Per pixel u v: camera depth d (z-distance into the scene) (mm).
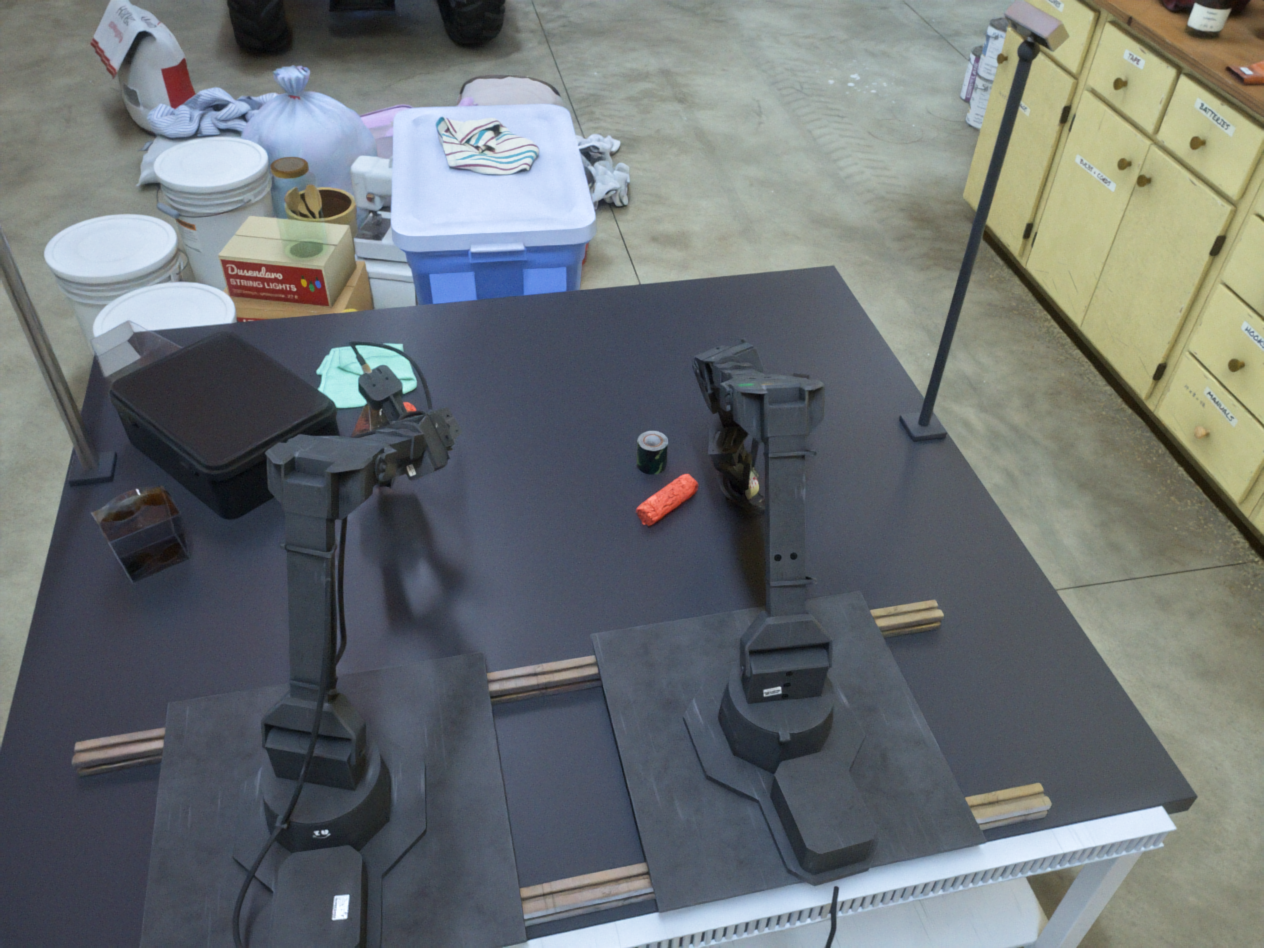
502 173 2380
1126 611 2446
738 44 4908
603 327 1980
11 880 1167
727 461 1496
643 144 4119
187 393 1625
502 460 1697
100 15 4847
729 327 1995
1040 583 1545
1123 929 1897
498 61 4658
